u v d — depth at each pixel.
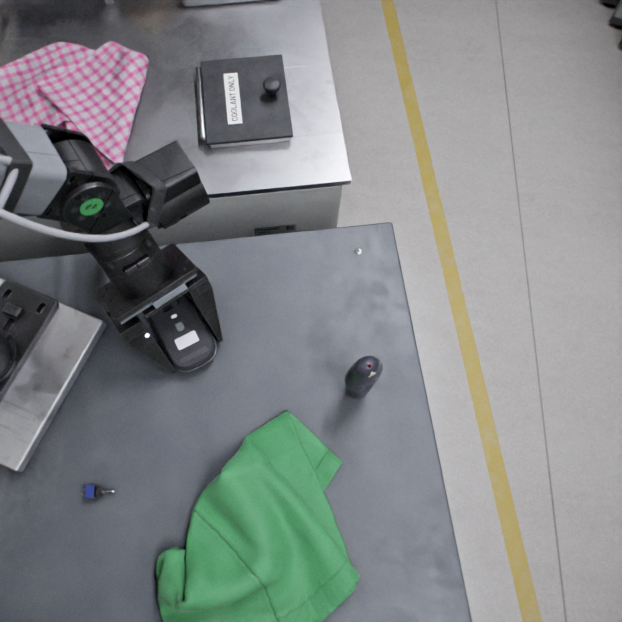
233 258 0.731
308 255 0.733
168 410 0.660
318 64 0.948
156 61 0.947
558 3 2.217
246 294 0.713
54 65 0.922
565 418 1.640
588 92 2.062
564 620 1.455
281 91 0.903
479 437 1.618
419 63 2.104
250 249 0.735
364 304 0.709
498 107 2.035
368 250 0.736
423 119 2.013
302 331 0.696
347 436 0.651
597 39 2.153
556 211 1.884
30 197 0.440
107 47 0.929
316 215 0.956
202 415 0.659
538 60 2.114
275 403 0.664
